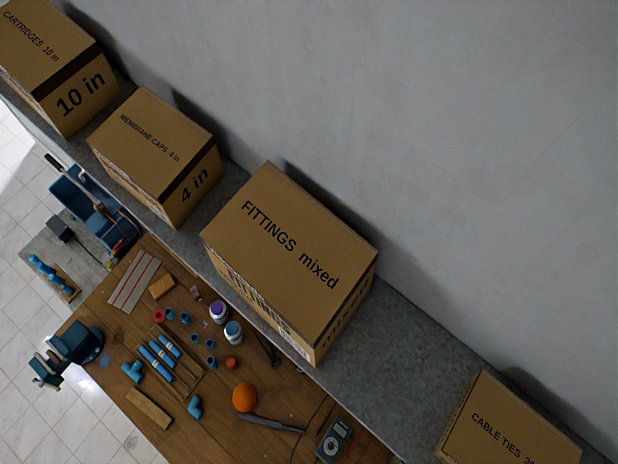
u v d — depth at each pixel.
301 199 0.790
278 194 0.794
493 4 0.371
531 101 0.409
